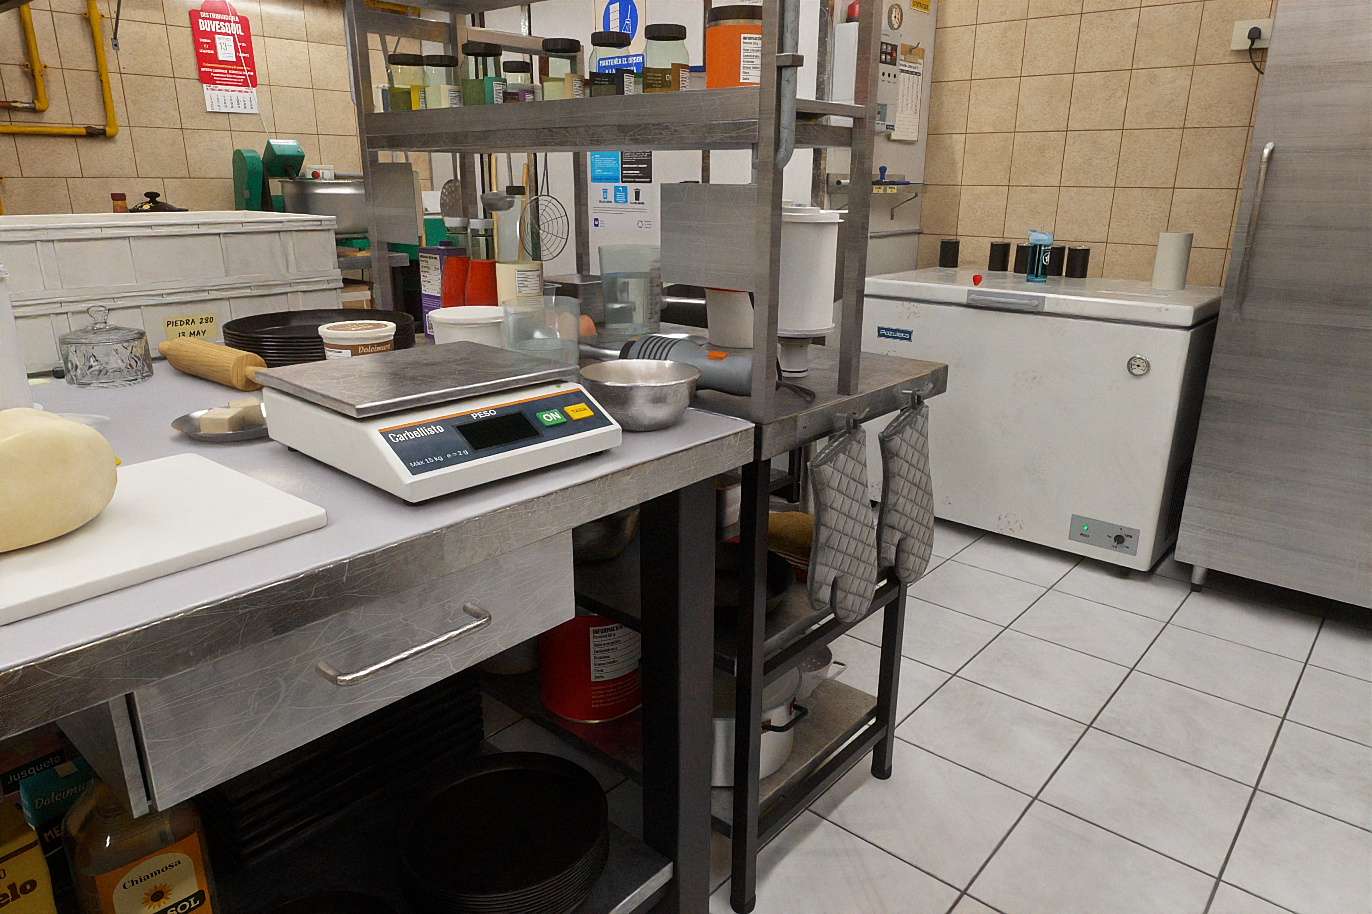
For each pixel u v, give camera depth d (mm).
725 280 1238
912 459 1527
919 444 1536
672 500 1228
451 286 1711
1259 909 1581
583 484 1001
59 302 1472
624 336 1920
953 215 3682
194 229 1599
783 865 1673
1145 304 2632
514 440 985
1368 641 2508
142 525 817
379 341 1322
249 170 3719
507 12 4015
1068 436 2868
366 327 1341
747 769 1470
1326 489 2429
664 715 1343
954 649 2446
